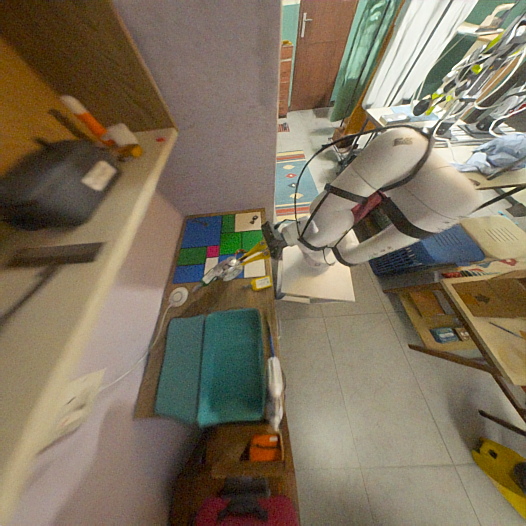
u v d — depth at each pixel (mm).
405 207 224
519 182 700
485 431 801
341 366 979
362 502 724
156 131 395
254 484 501
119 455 385
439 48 1011
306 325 1110
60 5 234
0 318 166
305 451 815
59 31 255
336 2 1891
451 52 2002
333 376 958
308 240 345
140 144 365
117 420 388
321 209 292
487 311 630
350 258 344
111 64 292
